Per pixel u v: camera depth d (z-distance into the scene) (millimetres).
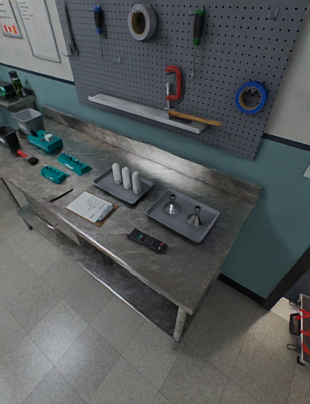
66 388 1343
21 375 1394
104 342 1511
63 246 1755
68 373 1395
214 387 1327
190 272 884
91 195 1205
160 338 1519
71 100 1624
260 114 889
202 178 1246
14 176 1351
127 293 1481
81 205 1155
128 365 1416
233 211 1101
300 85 778
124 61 1131
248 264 1482
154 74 1072
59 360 1444
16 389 1347
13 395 1327
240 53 811
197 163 1216
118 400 1298
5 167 1420
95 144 1577
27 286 1804
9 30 1587
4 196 2572
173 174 1316
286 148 925
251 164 1062
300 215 1058
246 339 1498
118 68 1178
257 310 1625
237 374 1367
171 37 925
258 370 1378
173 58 971
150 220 1077
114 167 1180
